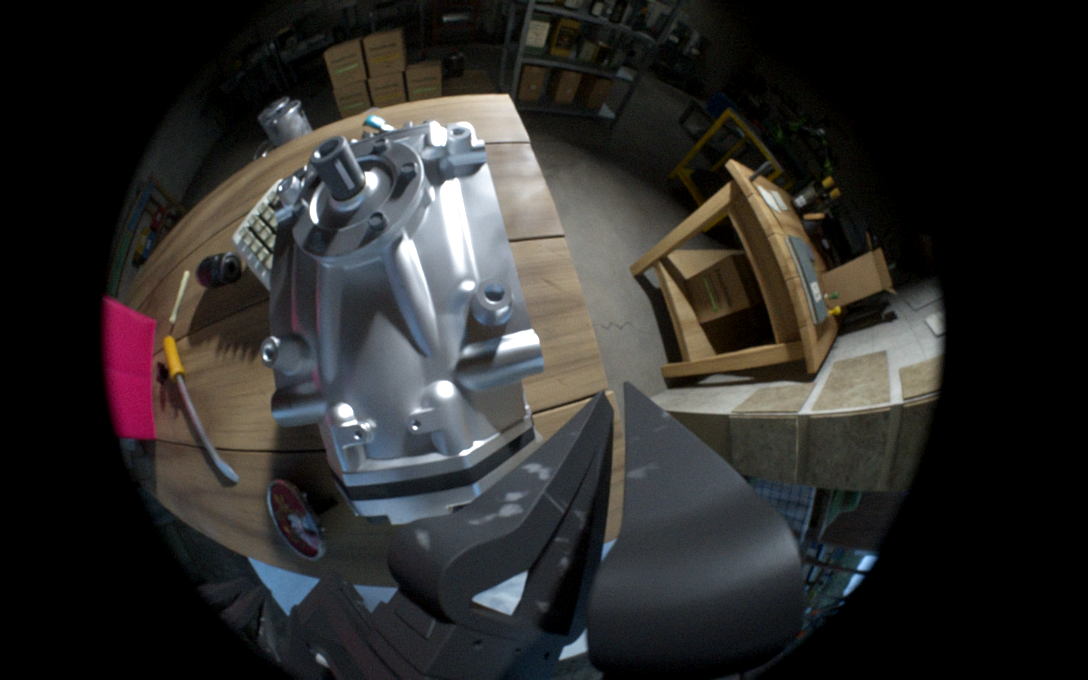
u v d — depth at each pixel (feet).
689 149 6.075
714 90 9.859
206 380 0.493
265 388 0.589
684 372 3.247
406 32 5.484
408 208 0.300
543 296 0.851
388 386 0.307
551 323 0.834
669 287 3.334
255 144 3.415
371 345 0.311
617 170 4.790
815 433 0.822
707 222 2.394
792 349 1.533
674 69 7.644
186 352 0.463
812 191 1.463
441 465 0.290
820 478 0.670
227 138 3.202
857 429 0.458
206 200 0.618
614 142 5.117
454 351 0.346
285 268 0.327
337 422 0.274
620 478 0.750
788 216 1.744
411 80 3.125
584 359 0.825
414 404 0.314
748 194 1.589
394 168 0.308
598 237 4.167
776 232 1.462
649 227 4.499
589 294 3.858
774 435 1.203
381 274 0.331
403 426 0.303
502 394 0.400
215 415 0.477
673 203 4.916
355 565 0.499
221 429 0.474
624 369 3.674
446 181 0.389
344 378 0.304
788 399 1.271
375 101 3.284
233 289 0.620
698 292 3.174
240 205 0.691
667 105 7.097
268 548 0.386
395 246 0.316
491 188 0.420
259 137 3.493
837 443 0.606
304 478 0.553
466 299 0.378
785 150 8.107
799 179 8.121
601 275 3.984
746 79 6.712
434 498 0.280
